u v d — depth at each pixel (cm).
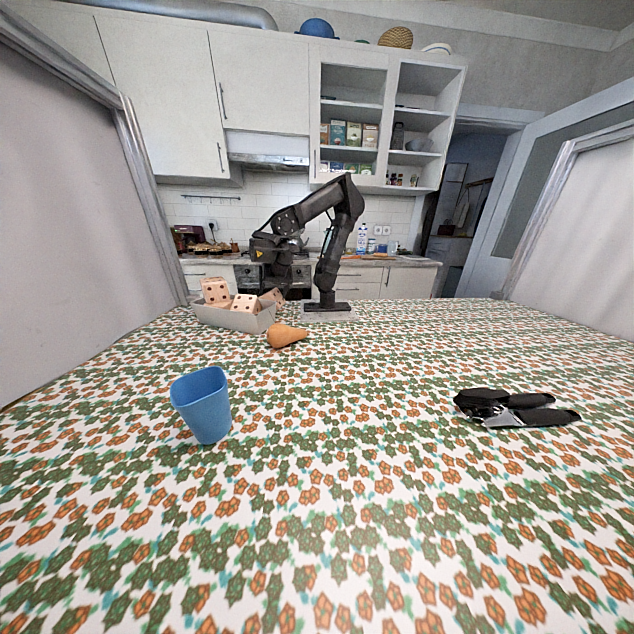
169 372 41.1
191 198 167.9
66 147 41.7
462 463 26.4
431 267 157.9
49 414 31.4
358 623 15.4
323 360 46.2
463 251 288.5
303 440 28.6
